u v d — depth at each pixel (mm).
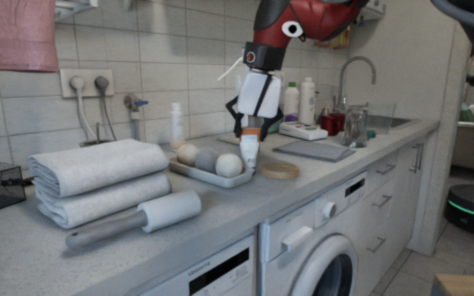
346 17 655
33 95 834
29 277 403
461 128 3462
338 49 2036
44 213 580
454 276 433
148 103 1094
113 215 584
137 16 1009
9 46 502
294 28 756
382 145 1178
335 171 866
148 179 645
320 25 687
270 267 760
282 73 1622
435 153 1879
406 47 1898
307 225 854
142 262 441
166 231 527
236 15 1329
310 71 1839
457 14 192
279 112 790
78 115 928
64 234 512
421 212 2004
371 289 1538
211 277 594
